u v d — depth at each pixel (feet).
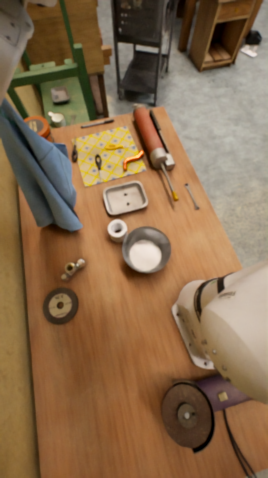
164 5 4.335
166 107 6.570
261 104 6.565
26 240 1.934
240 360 0.499
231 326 0.530
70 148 2.358
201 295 1.276
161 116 2.535
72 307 1.684
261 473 3.312
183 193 2.108
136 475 1.312
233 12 5.841
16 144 1.068
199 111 6.481
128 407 1.445
